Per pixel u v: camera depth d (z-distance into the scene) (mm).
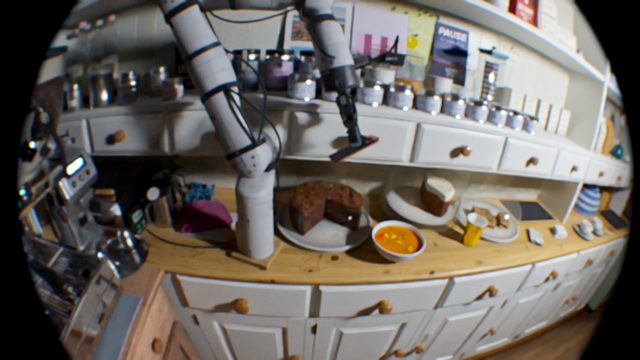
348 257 781
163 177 908
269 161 620
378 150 739
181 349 714
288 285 721
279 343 897
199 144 690
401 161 765
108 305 422
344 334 881
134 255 657
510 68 891
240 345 893
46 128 251
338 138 716
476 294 828
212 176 1032
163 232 774
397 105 710
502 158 786
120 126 634
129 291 542
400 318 860
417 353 969
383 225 835
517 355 1208
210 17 751
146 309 516
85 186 540
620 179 876
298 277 696
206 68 486
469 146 725
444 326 940
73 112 602
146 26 721
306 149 723
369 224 903
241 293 716
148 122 642
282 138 718
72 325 276
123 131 639
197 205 877
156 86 696
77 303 317
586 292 1189
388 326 891
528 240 885
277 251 760
